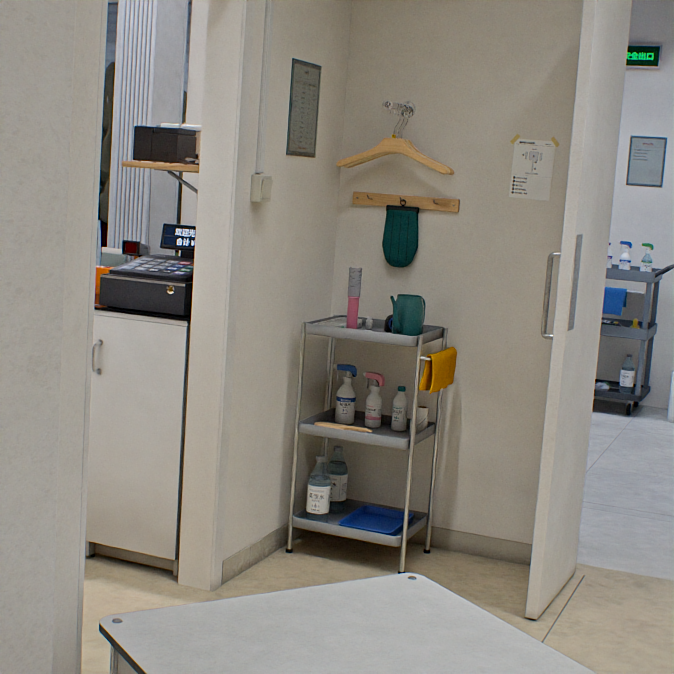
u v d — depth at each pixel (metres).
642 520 4.944
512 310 4.186
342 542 4.373
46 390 1.083
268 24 3.657
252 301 3.817
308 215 4.158
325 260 4.353
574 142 3.494
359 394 4.451
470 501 4.321
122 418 3.844
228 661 1.174
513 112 4.111
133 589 3.734
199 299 3.674
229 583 3.853
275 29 3.738
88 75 1.166
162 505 3.818
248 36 3.546
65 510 1.219
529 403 4.196
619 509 5.095
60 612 1.231
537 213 4.115
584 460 4.082
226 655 1.188
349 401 4.292
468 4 4.133
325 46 4.122
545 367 4.160
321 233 4.287
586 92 3.464
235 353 3.746
